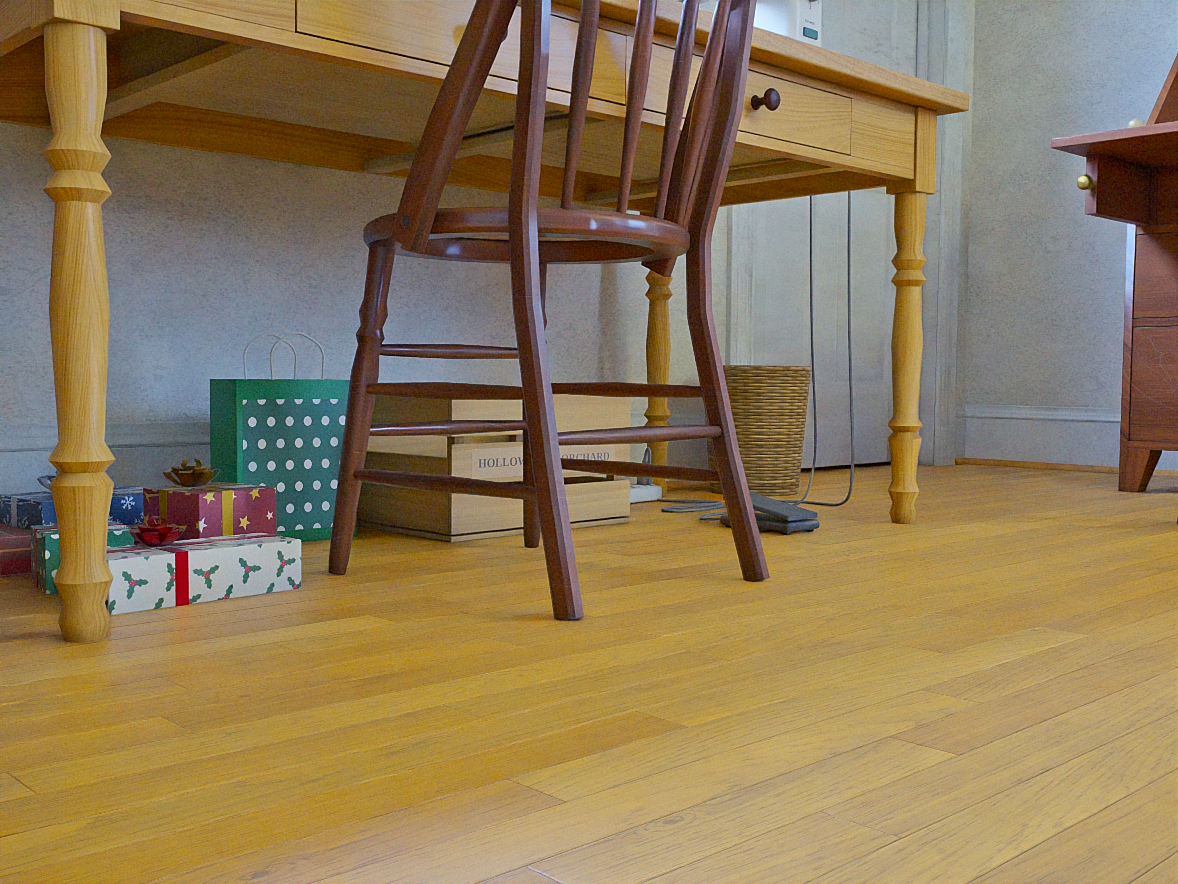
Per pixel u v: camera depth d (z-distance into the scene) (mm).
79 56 1137
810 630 1258
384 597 1422
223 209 2030
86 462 1157
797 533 2031
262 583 1435
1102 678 1067
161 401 1972
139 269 1937
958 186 3591
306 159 2002
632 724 915
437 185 1348
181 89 1486
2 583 1493
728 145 1556
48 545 1420
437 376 2347
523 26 1297
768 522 2029
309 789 767
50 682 1023
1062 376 3477
